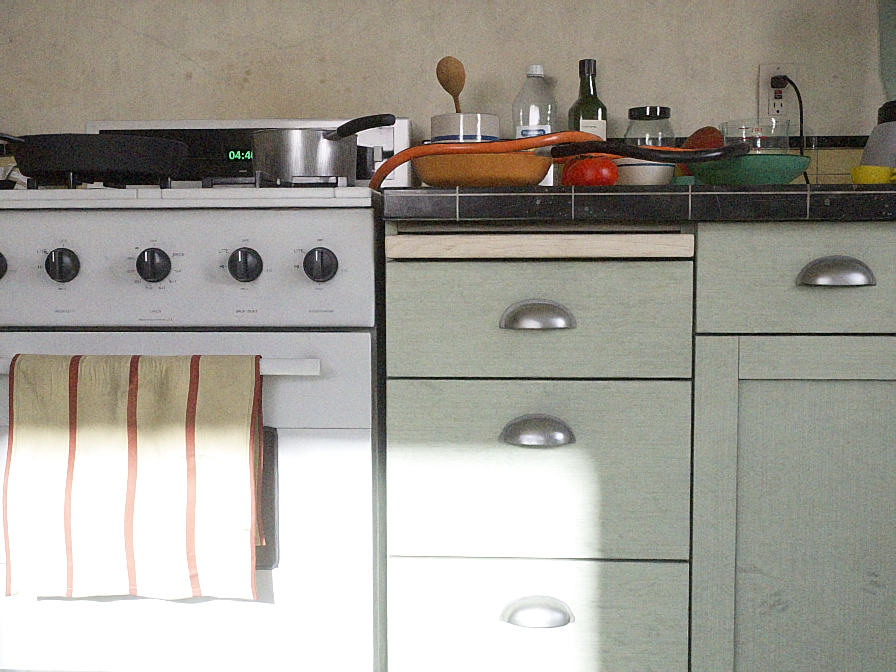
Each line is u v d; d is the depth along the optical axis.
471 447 1.531
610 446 1.519
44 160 1.578
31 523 1.496
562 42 2.092
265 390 1.524
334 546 1.533
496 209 1.473
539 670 1.547
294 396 1.522
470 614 1.548
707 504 1.516
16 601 1.567
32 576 1.498
